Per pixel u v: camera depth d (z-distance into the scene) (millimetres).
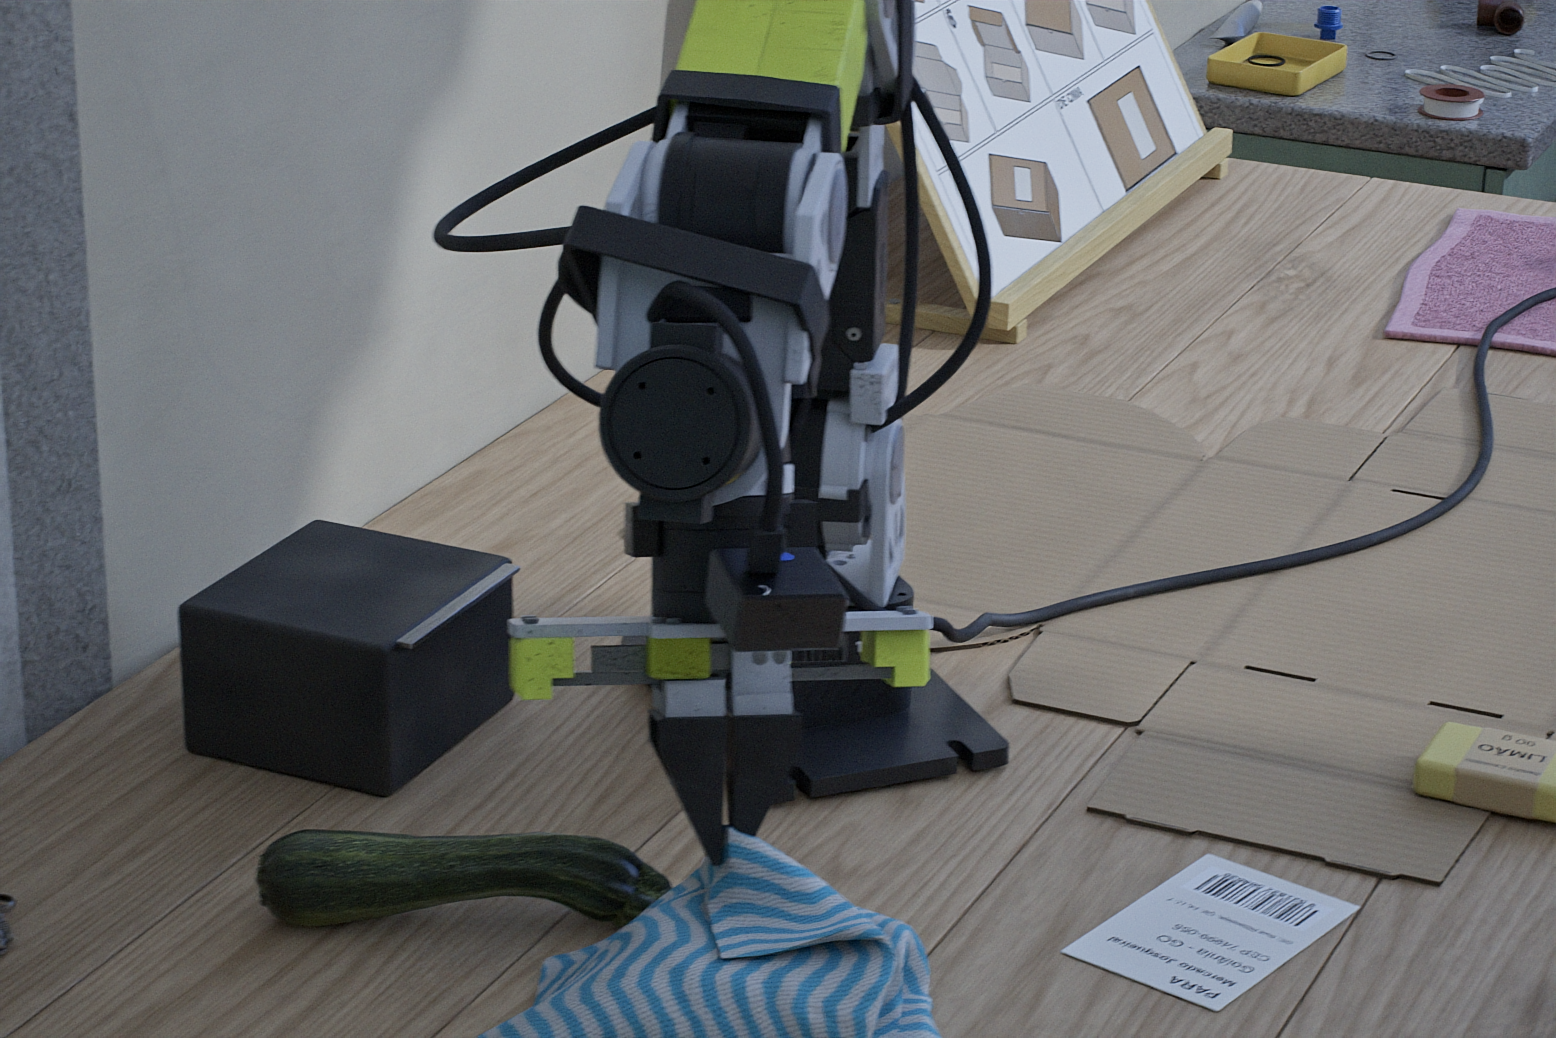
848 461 1572
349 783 1586
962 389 2094
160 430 1706
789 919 1363
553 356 1540
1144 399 2083
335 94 1801
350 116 1818
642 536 1357
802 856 1537
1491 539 1880
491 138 1961
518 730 1650
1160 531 1884
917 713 1645
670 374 1279
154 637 1733
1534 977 1448
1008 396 2076
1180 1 3063
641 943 1355
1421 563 1848
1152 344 2175
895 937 1410
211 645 1593
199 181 1700
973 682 1708
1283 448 2003
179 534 1737
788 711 1360
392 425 1914
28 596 1628
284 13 1744
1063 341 2178
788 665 1363
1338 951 1465
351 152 1825
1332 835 1557
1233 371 2131
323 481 1857
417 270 1910
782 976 1334
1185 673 1715
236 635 1585
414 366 1926
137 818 1561
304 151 1783
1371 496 1936
